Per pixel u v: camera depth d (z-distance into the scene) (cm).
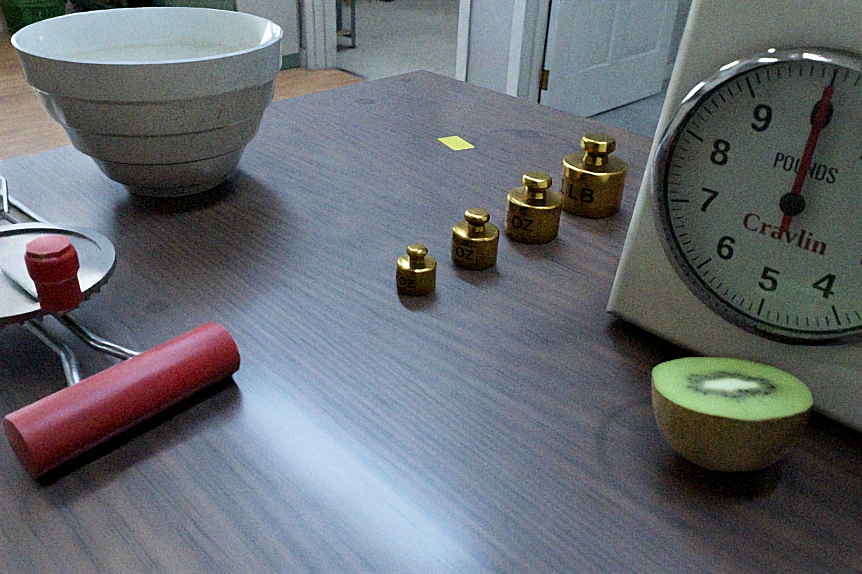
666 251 33.0
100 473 27.9
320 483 27.9
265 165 55.2
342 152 58.1
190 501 26.9
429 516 26.8
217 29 54.6
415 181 53.7
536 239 45.5
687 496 28.1
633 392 33.5
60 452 26.9
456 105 70.1
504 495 27.8
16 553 24.6
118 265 41.5
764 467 27.8
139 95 41.7
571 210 49.7
